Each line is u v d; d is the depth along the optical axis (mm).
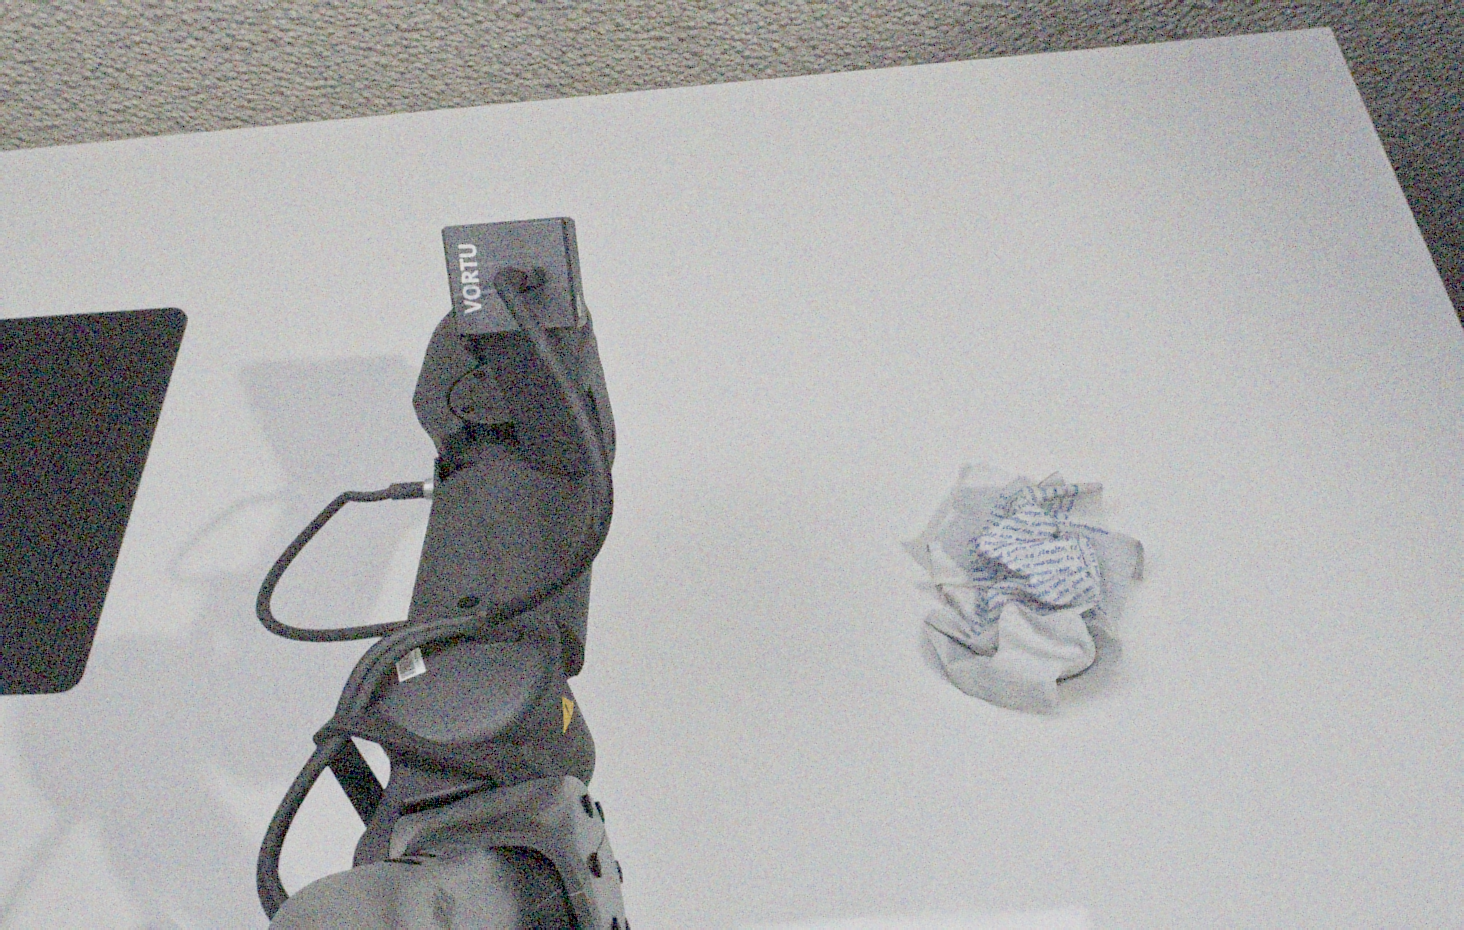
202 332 973
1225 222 938
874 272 943
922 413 872
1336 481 814
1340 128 978
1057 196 967
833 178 999
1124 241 937
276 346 959
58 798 778
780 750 752
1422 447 821
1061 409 863
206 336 971
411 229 1012
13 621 844
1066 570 754
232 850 750
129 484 896
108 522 880
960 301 921
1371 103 1321
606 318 943
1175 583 786
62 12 1152
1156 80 1025
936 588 799
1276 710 737
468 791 441
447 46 1204
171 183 1067
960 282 931
